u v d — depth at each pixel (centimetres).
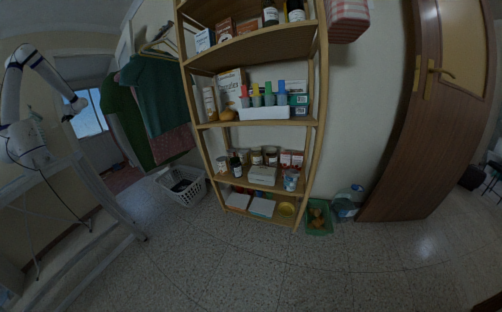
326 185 72.1
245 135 79.0
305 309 24.7
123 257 42.2
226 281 41.2
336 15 13.1
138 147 52.1
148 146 57.8
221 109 65.3
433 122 17.6
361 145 51.0
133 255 46.0
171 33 57.6
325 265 41.1
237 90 55.5
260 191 84.8
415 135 24.4
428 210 28.6
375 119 41.8
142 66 32.5
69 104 33.6
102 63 99.4
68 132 47.5
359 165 56.0
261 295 34.1
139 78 33.2
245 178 63.4
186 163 128.7
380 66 29.7
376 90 35.8
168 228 71.6
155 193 112.0
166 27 29.5
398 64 24.4
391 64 26.4
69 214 42.3
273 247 57.6
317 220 61.9
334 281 32.2
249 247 59.4
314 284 34.1
